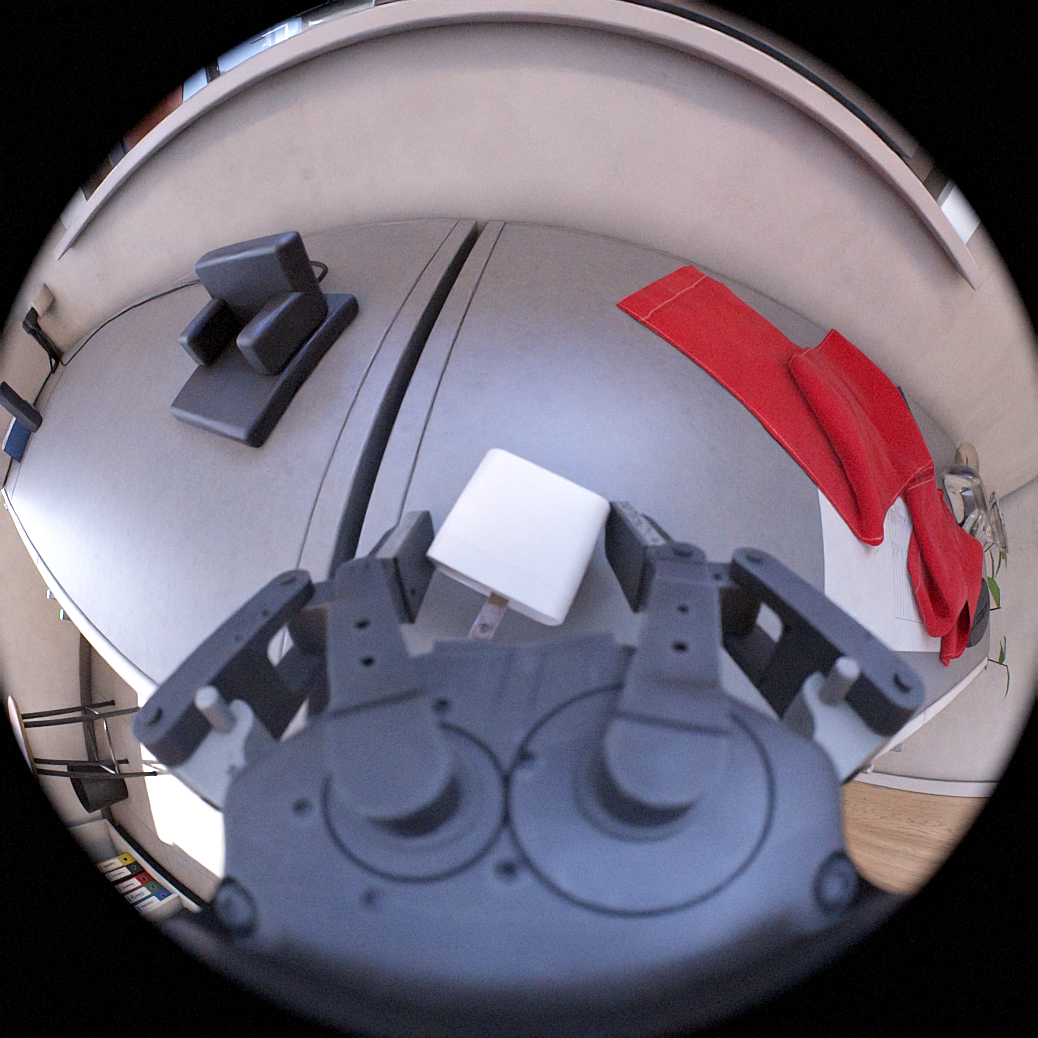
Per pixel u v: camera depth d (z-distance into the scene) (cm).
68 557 9.7
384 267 19.2
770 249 19.0
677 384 16.8
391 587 8.0
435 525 13.3
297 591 6.6
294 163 14.3
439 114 12.7
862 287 16.7
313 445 14.1
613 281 19.9
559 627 12.3
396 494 13.6
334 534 12.8
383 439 16.3
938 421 24.3
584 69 8.1
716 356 17.8
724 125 9.6
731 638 7.1
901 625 12.9
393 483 13.7
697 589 5.2
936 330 13.5
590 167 17.1
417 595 9.6
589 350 17.0
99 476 12.3
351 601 5.4
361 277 18.7
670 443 15.4
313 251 20.5
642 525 9.3
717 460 15.3
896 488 16.3
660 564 7.1
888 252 11.1
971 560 12.6
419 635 11.8
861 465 14.1
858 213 10.0
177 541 11.8
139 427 13.9
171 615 10.6
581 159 16.5
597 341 17.4
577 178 18.3
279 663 6.7
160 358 16.2
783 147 8.8
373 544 12.8
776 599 5.5
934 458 20.4
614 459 14.8
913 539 15.2
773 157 10.3
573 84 9.7
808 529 14.6
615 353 17.1
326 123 11.2
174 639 10.2
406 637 11.8
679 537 13.8
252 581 11.8
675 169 15.3
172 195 10.3
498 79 9.6
